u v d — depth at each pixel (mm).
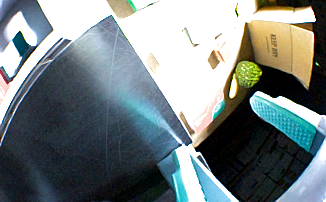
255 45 447
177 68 351
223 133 2280
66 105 80
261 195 1421
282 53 332
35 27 159
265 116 83
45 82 68
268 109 75
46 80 68
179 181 72
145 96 104
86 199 120
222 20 316
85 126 92
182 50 298
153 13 272
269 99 76
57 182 95
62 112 80
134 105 103
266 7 392
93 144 100
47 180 88
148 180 152
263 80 2436
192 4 297
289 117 52
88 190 116
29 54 169
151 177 152
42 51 125
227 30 333
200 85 406
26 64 117
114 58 84
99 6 218
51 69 67
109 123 99
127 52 87
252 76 380
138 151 122
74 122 87
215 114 436
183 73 365
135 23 266
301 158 1257
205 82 411
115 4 230
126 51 86
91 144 99
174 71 351
